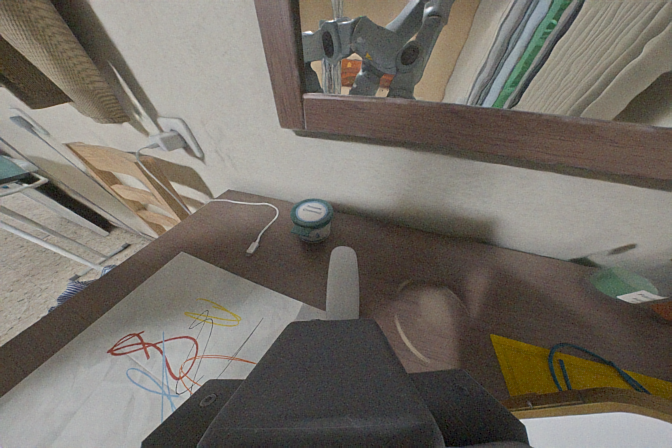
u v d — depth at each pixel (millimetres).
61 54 188
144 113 302
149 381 131
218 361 145
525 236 253
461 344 162
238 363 145
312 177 299
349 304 94
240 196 357
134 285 195
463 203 246
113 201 839
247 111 240
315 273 222
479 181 215
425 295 202
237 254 240
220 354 149
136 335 156
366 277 220
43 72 207
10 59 190
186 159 369
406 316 183
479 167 203
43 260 1072
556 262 245
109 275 203
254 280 210
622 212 186
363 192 290
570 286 213
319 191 320
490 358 153
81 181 766
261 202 342
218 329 165
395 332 170
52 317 162
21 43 167
